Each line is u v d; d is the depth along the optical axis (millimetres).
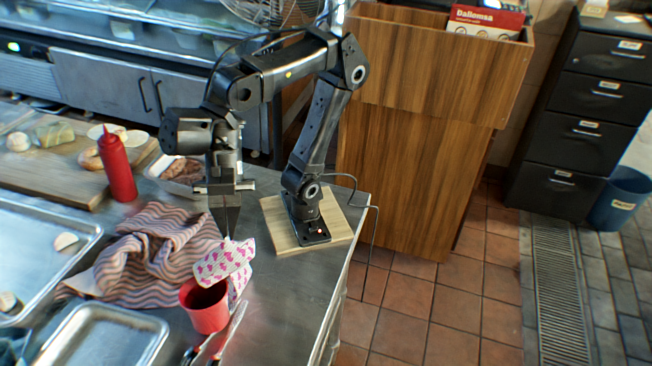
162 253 904
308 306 868
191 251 939
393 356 1681
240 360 776
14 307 833
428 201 1849
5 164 1115
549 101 1917
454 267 2030
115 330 807
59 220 992
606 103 1849
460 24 1392
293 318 845
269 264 943
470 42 1278
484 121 1413
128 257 935
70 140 1192
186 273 883
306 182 936
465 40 1279
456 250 2111
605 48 1725
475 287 1949
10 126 1282
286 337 814
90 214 1029
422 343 1728
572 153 2029
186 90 2366
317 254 971
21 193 1072
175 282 892
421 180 1794
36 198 1061
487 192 2459
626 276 2042
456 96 1391
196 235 993
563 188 2153
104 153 966
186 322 827
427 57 1344
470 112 1409
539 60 2073
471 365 1668
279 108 2044
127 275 900
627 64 1735
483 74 1323
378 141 1742
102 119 2821
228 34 2105
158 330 799
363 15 1478
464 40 1279
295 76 747
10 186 1069
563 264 2078
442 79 1371
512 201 2290
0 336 786
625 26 1713
